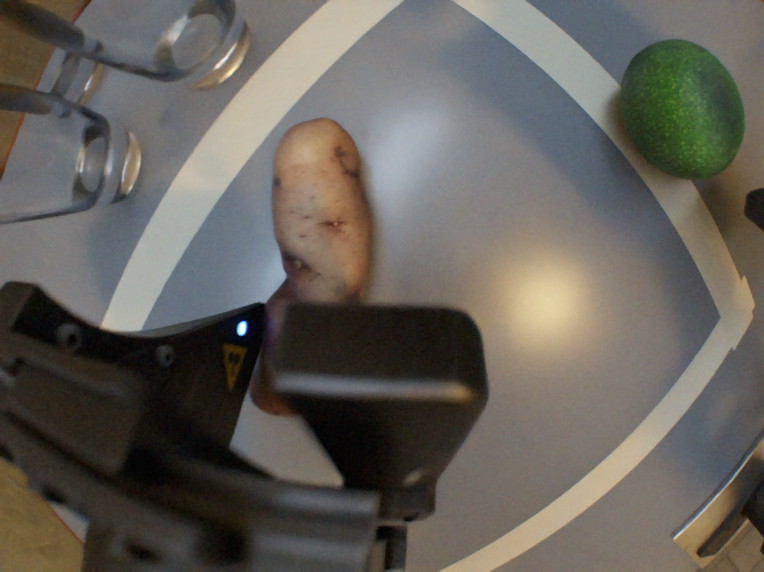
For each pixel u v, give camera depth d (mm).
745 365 146
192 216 171
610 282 153
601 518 173
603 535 175
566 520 175
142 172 171
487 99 148
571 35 136
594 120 142
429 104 151
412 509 62
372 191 160
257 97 158
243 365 130
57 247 188
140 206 174
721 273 142
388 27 147
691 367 152
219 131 163
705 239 141
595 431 165
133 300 183
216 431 107
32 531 207
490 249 158
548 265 156
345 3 146
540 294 158
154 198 172
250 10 151
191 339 95
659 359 155
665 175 141
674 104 78
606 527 174
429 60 148
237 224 169
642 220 147
